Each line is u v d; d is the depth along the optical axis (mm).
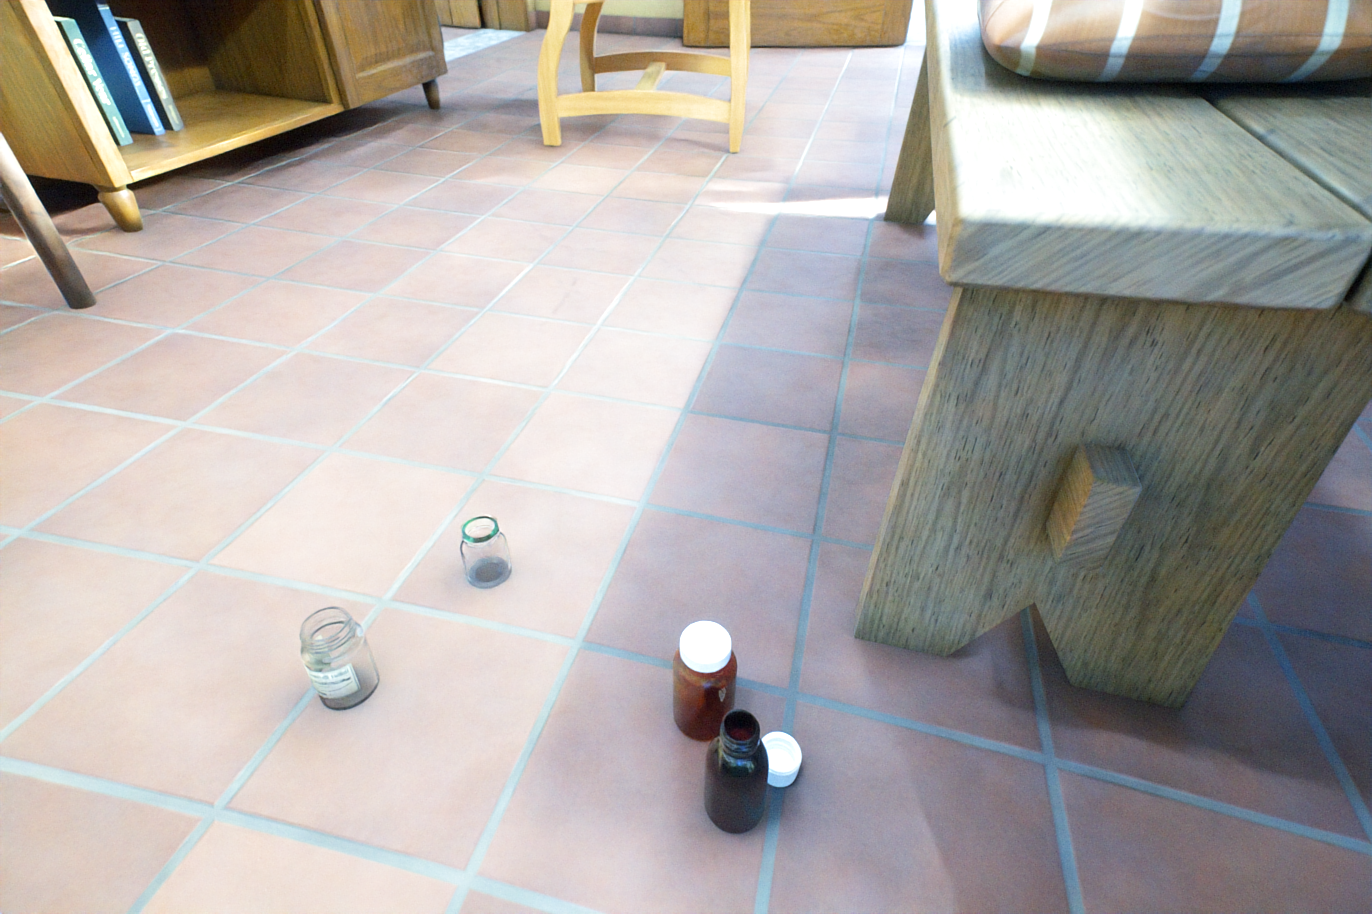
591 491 856
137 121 1585
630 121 2234
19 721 632
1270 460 496
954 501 572
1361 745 621
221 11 1812
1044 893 524
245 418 972
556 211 1614
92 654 681
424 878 527
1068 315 470
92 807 574
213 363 1081
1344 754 614
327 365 1081
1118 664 628
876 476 880
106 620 711
